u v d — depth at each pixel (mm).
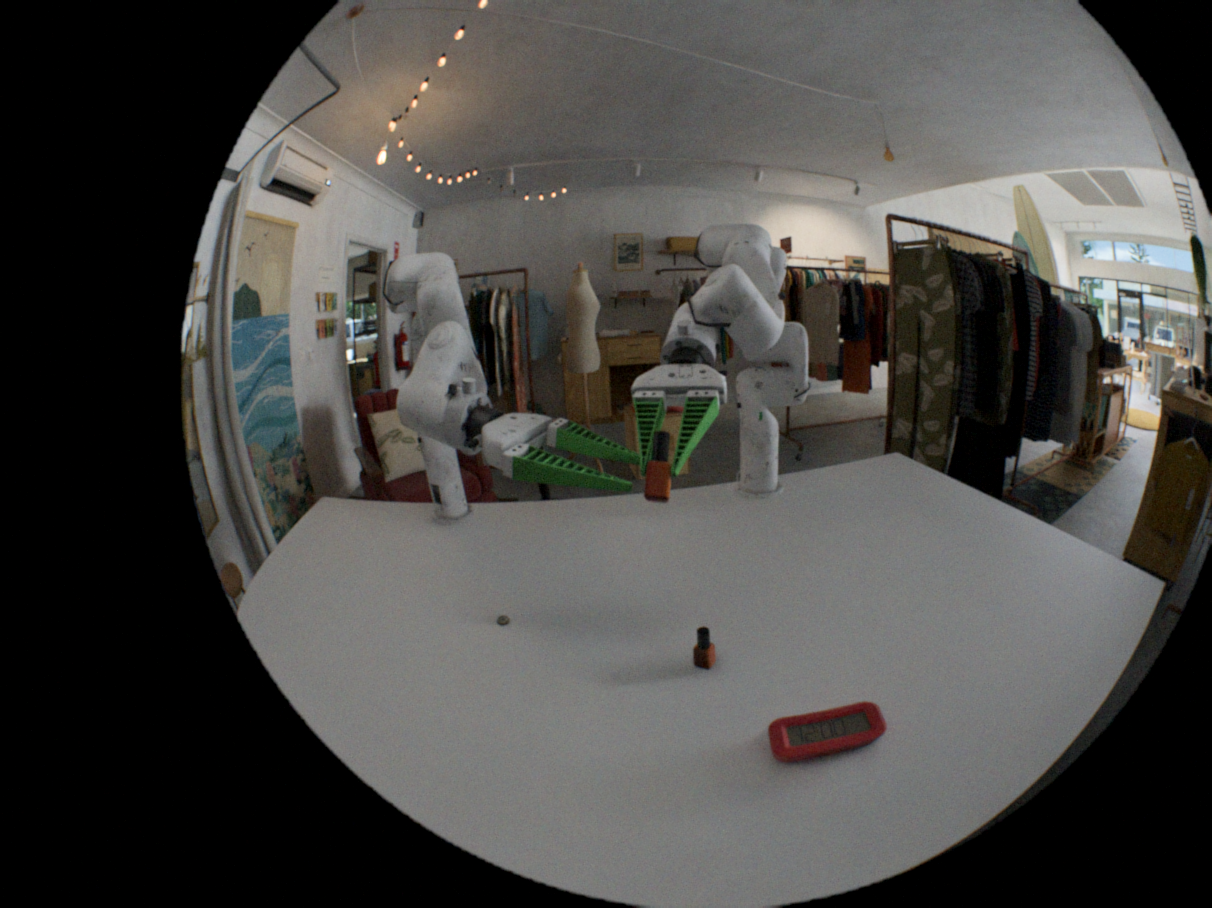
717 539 889
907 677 425
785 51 1774
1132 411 3442
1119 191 3321
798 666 495
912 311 1736
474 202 4273
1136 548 953
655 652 539
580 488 2959
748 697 441
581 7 1228
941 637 489
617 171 4080
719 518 986
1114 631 269
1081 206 5246
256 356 1147
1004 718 263
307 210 1575
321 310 2010
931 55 1479
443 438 448
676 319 663
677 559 811
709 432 4309
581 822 197
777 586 707
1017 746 191
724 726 388
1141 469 1950
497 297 2659
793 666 497
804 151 3548
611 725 381
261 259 1076
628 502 1075
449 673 404
